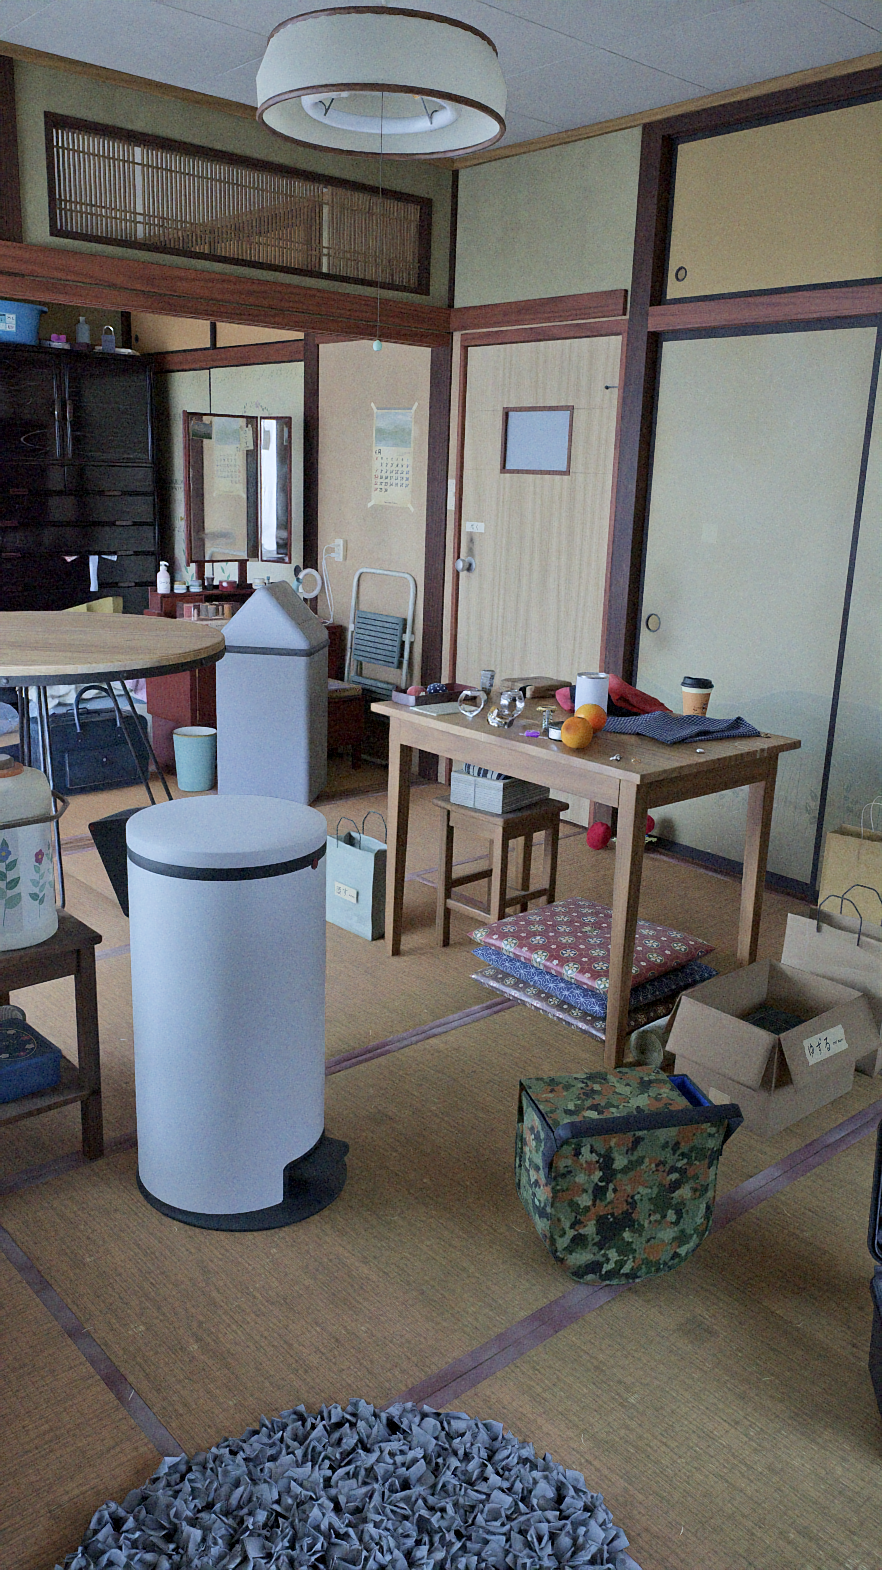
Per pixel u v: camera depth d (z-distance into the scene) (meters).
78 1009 2.177
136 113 3.658
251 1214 2.080
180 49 3.371
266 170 3.997
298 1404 1.684
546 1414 1.682
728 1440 1.647
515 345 4.389
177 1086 2.023
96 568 6.141
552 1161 1.866
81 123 3.550
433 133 2.383
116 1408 1.666
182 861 1.911
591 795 2.592
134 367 6.050
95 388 5.941
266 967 1.978
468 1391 1.719
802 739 3.768
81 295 3.648
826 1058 2.414
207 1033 1.984
